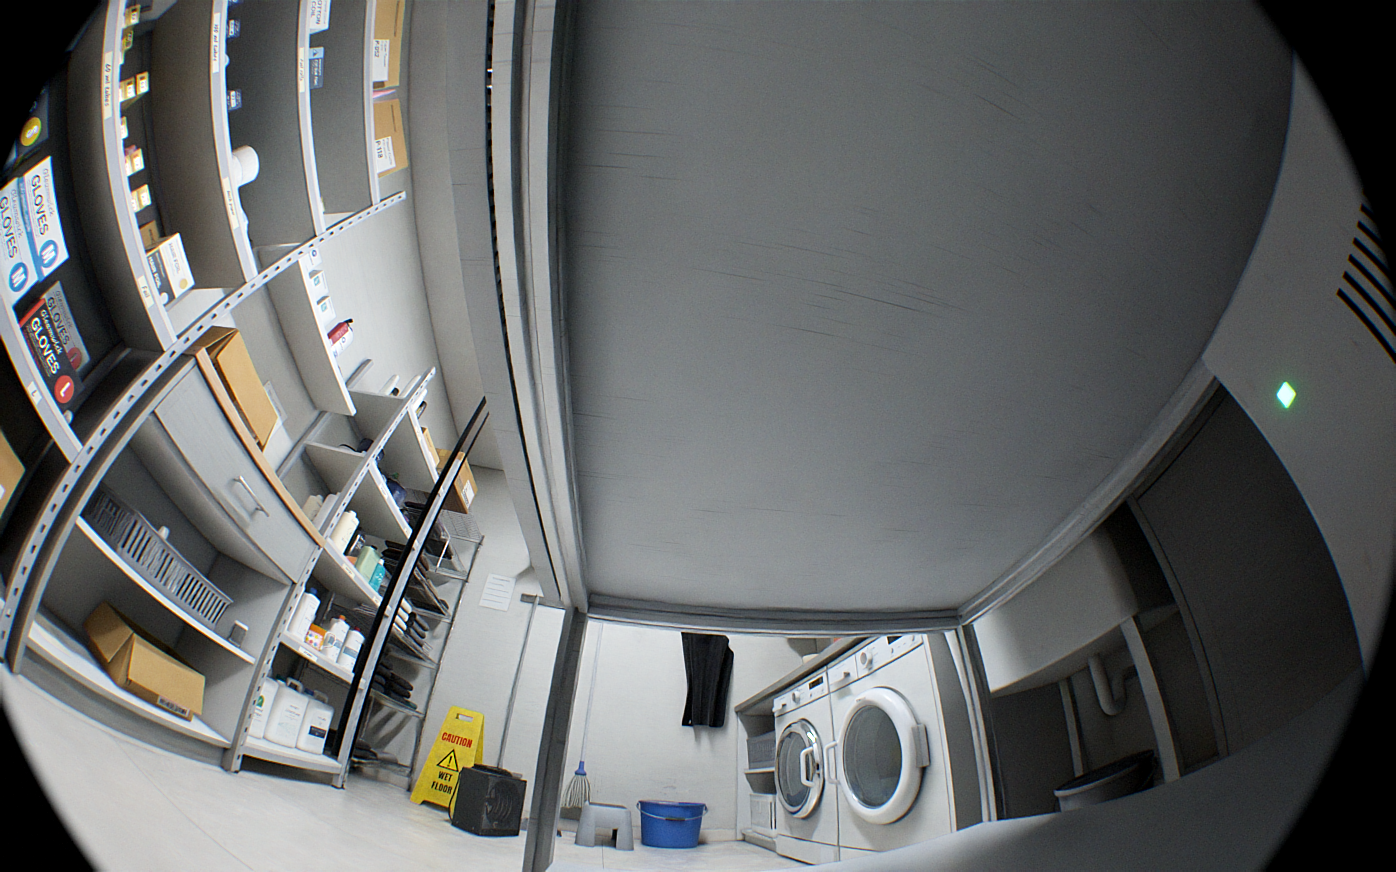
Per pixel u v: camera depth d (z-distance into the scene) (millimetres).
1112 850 117
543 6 149
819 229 280
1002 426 400
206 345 612
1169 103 116
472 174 235
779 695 1842
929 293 305
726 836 1778
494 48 165
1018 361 339
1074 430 394
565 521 492
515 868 820
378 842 630
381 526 1791
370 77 793
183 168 420
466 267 286
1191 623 299
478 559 2828
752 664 2637
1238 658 183
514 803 1416
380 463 2005
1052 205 229
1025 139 199
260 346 1076
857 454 444
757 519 536
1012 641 691
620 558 627
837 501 504
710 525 551
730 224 283
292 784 730
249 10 318
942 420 401
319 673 1445
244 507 742
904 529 546
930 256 283
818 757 1279
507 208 241
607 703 2306
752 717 2340
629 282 321
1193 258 205
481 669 2284
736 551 595
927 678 916
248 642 768
